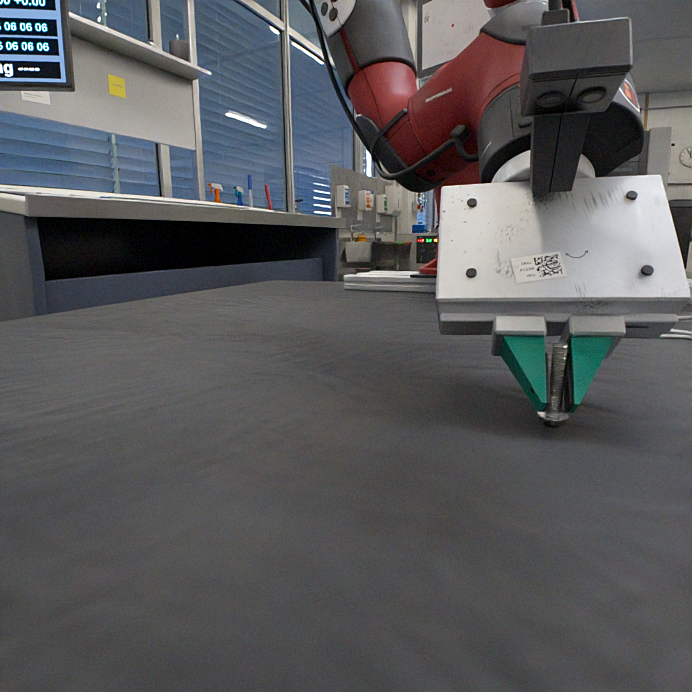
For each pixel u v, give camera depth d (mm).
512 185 265
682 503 159
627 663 97
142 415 258
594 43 171
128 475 189
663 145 2802
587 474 184
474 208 264
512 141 266
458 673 98
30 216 772
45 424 244
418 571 131
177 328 533
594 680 94
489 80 305
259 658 103
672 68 7448
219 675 98
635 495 166
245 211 1299
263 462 201
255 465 198
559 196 253
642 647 101
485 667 99
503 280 239
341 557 138
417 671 99
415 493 174
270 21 3293
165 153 2565
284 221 1488
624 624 108
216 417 254
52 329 544
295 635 109
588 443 212
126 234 1764
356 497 172
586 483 177
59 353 415
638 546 138
